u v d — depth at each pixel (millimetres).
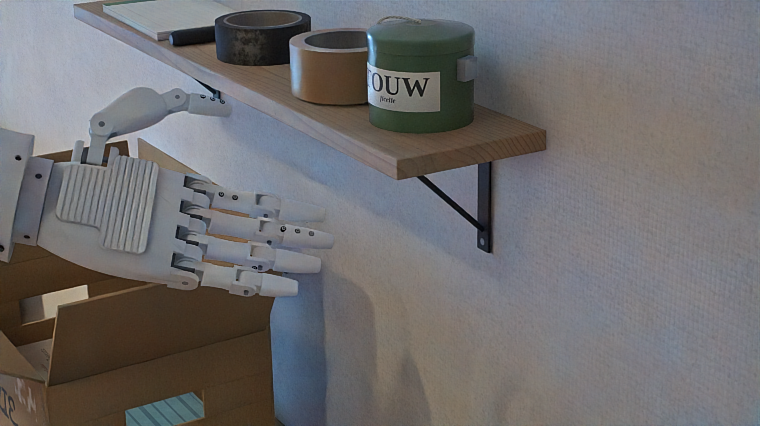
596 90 1103
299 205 897
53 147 2461
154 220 851
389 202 1432
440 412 1422
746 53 953
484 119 1203
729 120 980
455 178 1311
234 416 1538
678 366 1079
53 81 2385
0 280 1728
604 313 1149
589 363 1180
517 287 1254
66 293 2568
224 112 898
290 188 1635
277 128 1635
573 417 1216
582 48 1108
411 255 1413
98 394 1440
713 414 1054
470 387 1360
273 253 872
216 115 900
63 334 1354
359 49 1241
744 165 975
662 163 1050
